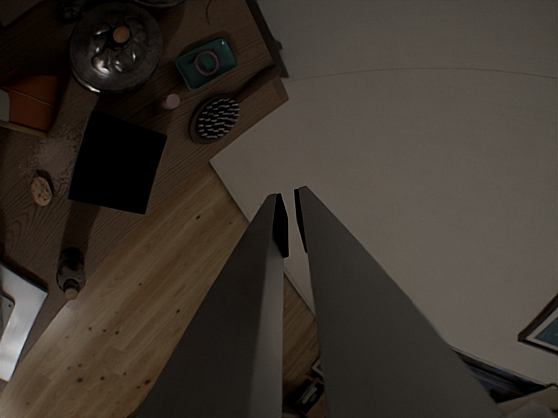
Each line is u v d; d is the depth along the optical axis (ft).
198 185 3.968
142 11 0.688
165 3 0.744
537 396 2.065
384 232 2.346
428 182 1.588
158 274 3.793
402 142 1.516
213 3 1.029
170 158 1.153
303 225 0.239
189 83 1.076
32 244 0.748
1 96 0.433
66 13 0.543
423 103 1.218
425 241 2.019
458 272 1.961
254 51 1.299
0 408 1.667
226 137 1.343
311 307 7.066
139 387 3.814
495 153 1.087
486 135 1.064
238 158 3.270
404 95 1.265
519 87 0.764
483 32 0.719
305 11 1.220
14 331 0.666
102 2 0.672
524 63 0.672
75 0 0.538
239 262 0.206
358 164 1.948
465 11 0.705
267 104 1.473
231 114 1.261
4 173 0.607
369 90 1.399
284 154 2.527
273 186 3.197
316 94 1.697
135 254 3.448
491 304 1.878
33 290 0.743
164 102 0.888
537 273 1.284
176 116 1.114
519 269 1.407
